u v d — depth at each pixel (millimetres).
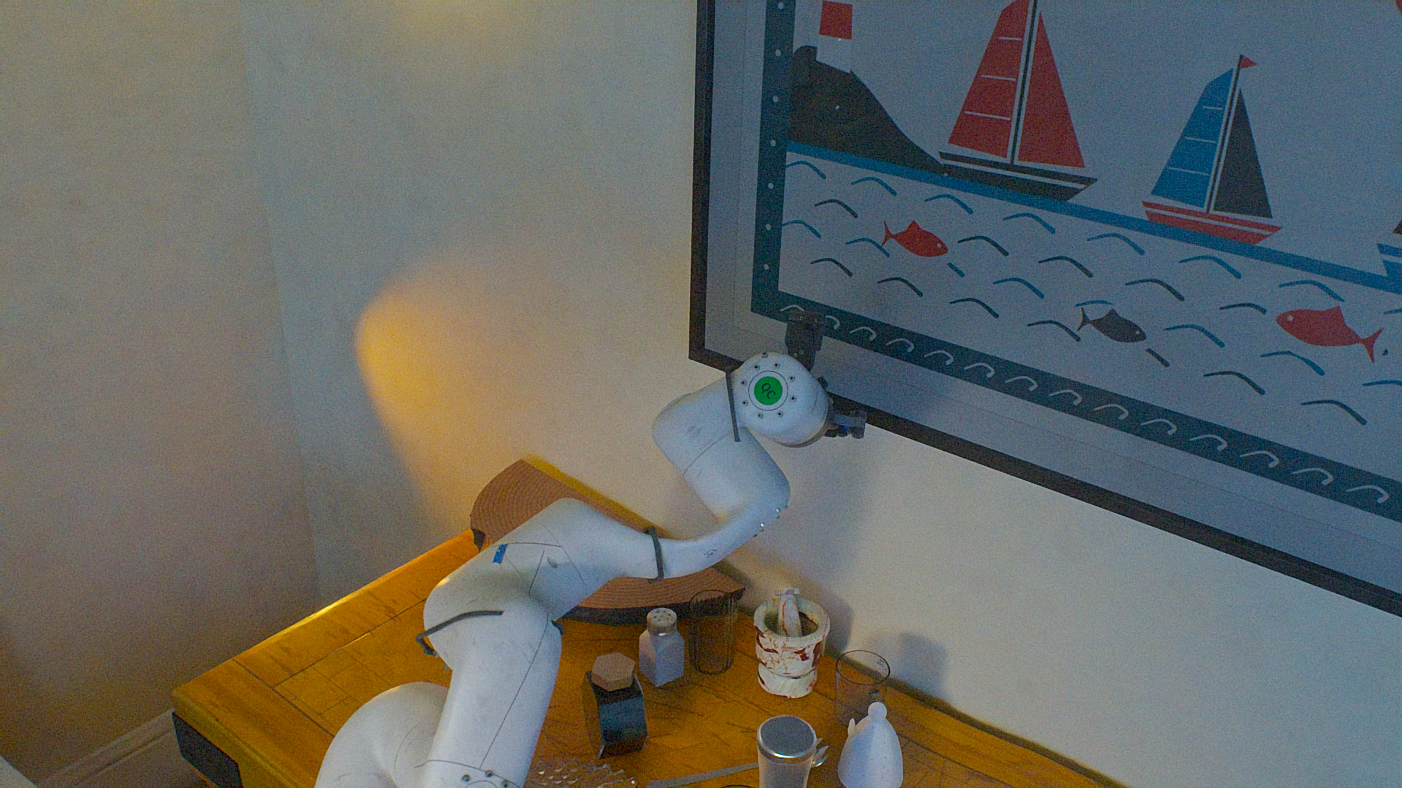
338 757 1012
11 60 1834
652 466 1851
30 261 1954
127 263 2087
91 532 2189
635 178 1666
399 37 1867
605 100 1651
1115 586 1422
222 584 2454
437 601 1002
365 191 2058
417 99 1891
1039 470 1394
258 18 2075
